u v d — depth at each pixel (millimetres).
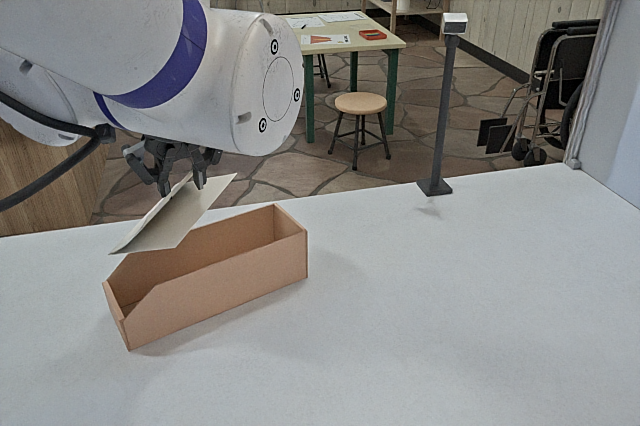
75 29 247
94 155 2662
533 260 927
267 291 851
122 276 804
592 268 907
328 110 3559
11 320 807
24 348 758
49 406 673
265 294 852
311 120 3036
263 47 339
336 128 2885
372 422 650
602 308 821
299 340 768
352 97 2819
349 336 774
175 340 769
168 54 298
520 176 1193
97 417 659
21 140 2108
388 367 724
